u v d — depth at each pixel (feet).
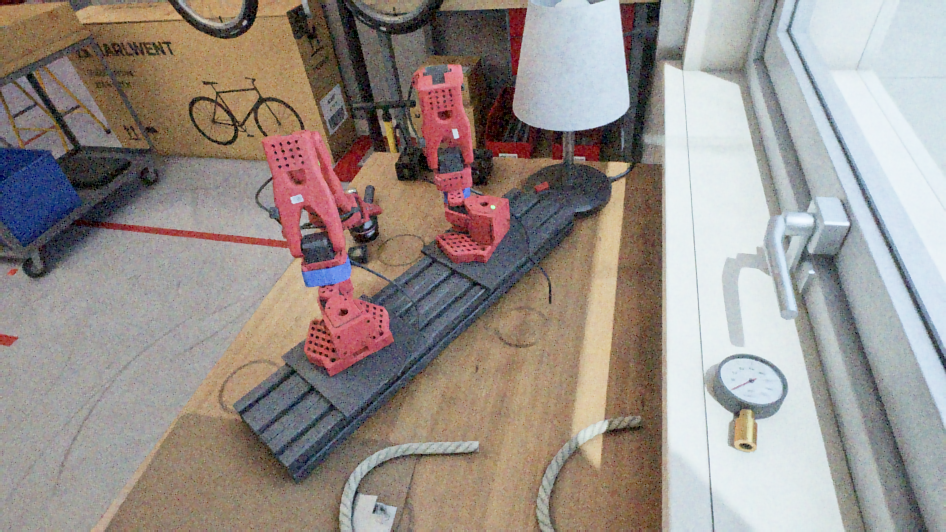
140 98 9.831
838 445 1.245
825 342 1.397
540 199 2.867
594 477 1.764
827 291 1.452
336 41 9.119
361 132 10.226
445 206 2.586
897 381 1.124
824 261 1.537
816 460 1.226
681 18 2.906
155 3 9.457
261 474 1.912
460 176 2.393
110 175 9.132
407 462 1.877
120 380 6.272
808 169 1.791
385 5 6.437
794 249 1.563
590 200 2.804
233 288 7.294
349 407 1.901
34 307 7.516
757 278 1.672
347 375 2.011
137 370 6.359
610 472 1.770
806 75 2.037
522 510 1.712
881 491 1.058
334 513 1.771
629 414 1.921
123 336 6.838
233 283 7.375
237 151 10.042
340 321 1.904
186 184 9.685
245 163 10.019
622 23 5.881
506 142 7.598
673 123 2.457
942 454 0.956
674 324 1.576
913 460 1.040
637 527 1.630
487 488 1.781
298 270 2.780
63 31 7.922
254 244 8.011
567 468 1.798
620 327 2.228
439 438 1.943
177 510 1.847
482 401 2.039
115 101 10.068
